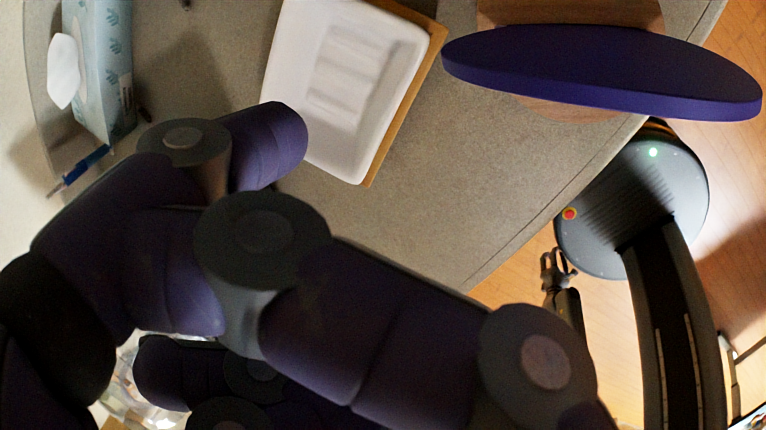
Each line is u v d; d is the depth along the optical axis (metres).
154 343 0.063
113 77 0.260
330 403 0.066
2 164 0.230
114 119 0.293
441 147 0.237
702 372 0.417
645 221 0.827
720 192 0.843
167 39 0.247
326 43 0.191
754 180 0.717
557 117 0.151
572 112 0.147
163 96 0.296
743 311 1.051
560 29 0.109
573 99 0.055
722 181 0.816
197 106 0.289
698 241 1.008
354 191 0.291
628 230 0.869
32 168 0.303
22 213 0.304
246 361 0.068
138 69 0.282
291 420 0.060
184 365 0.062
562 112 0.149
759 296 0.941
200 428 0.051
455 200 0.262
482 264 0.295
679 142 0.652
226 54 0.242
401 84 0.167
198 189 0.051
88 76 0.243
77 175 0.341
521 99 0.153
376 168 0.222
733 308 1.080
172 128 0.055
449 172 0.248
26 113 0.249
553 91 0.057
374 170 0.224
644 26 0.104
